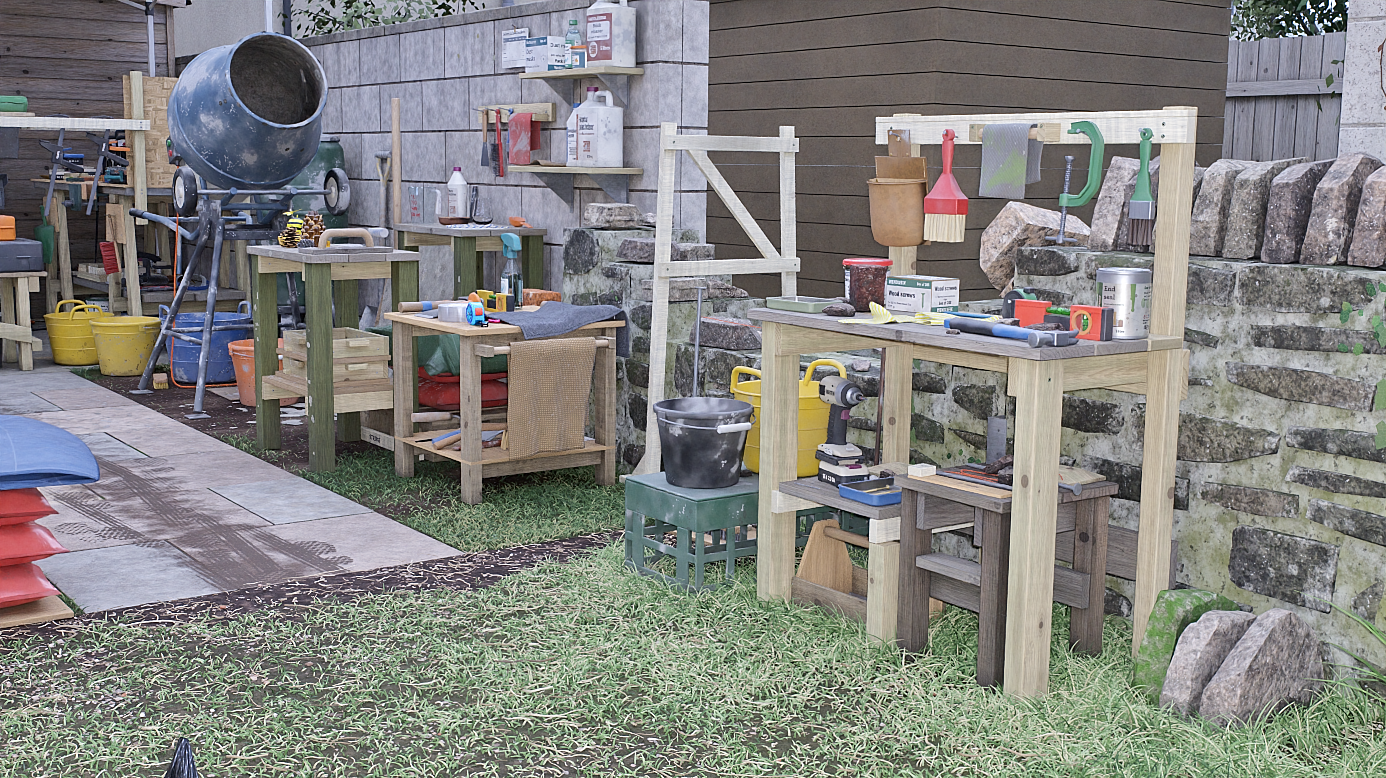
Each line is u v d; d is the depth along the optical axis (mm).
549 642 3186
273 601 3450
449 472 4913
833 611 3303
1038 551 2805
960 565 2987
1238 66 8234
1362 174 2997
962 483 2970
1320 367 2909
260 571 3695
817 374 4100
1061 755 2581
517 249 4886
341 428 5412
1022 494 2790
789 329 3337
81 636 3181
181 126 6004
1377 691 2801
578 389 4503
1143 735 2698
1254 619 2837
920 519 3033
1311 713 2755
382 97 7141
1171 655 2820
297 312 6667
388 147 7128
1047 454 2785
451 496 4526
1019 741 2629
